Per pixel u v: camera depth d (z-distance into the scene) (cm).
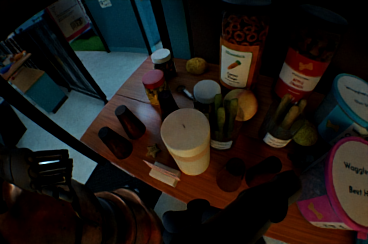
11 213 18.8
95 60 255.4
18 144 178.2
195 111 24.3
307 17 19.3
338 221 15.0
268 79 44.5
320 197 18.3
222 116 25.4
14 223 18.2
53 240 24.1
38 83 158.6
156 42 240.5
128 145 37.1
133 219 65.7
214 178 32.0
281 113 27.8
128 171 35.8
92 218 39.7
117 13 180.8
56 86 184.7
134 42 219.5
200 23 48.3
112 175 130.9
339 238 19.6
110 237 54.6
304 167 29.3
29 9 14.9
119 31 210.4
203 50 57.8
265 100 40.5
